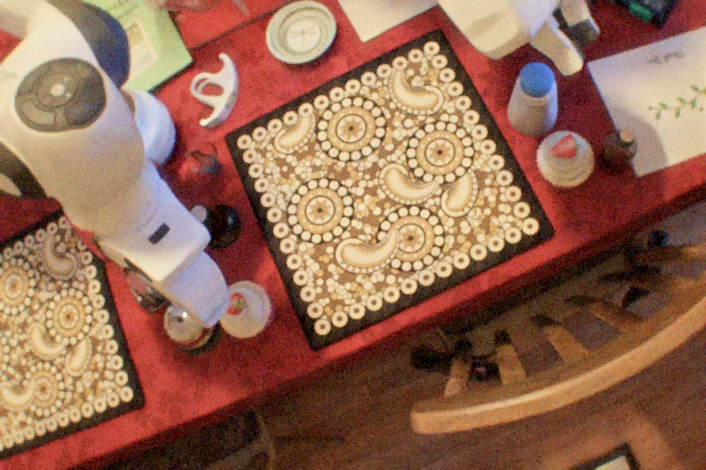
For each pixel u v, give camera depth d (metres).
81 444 0.808
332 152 0.825
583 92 0.784
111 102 0.438
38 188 0.478
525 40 0.388
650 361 0.608
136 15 0.919
